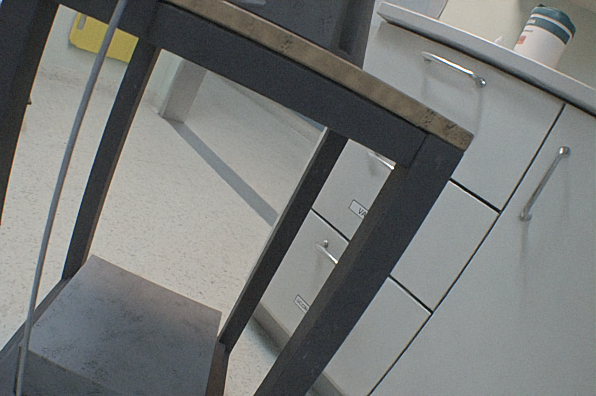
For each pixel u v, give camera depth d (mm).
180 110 2598
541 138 661
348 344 882
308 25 333
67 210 1185
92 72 245
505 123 706
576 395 573
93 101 2187
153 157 1899
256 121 3852
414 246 806
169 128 2411
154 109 2602
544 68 640
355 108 296
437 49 805
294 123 4326
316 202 976
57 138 1569
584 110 629
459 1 1342
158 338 595
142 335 583
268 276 755
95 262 673
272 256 741
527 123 679
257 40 277
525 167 677
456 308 736
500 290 686
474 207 734
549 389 604
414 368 776
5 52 269
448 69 787
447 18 1371
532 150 670
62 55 2097
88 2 263
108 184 709
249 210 1894
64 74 2161
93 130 1829
